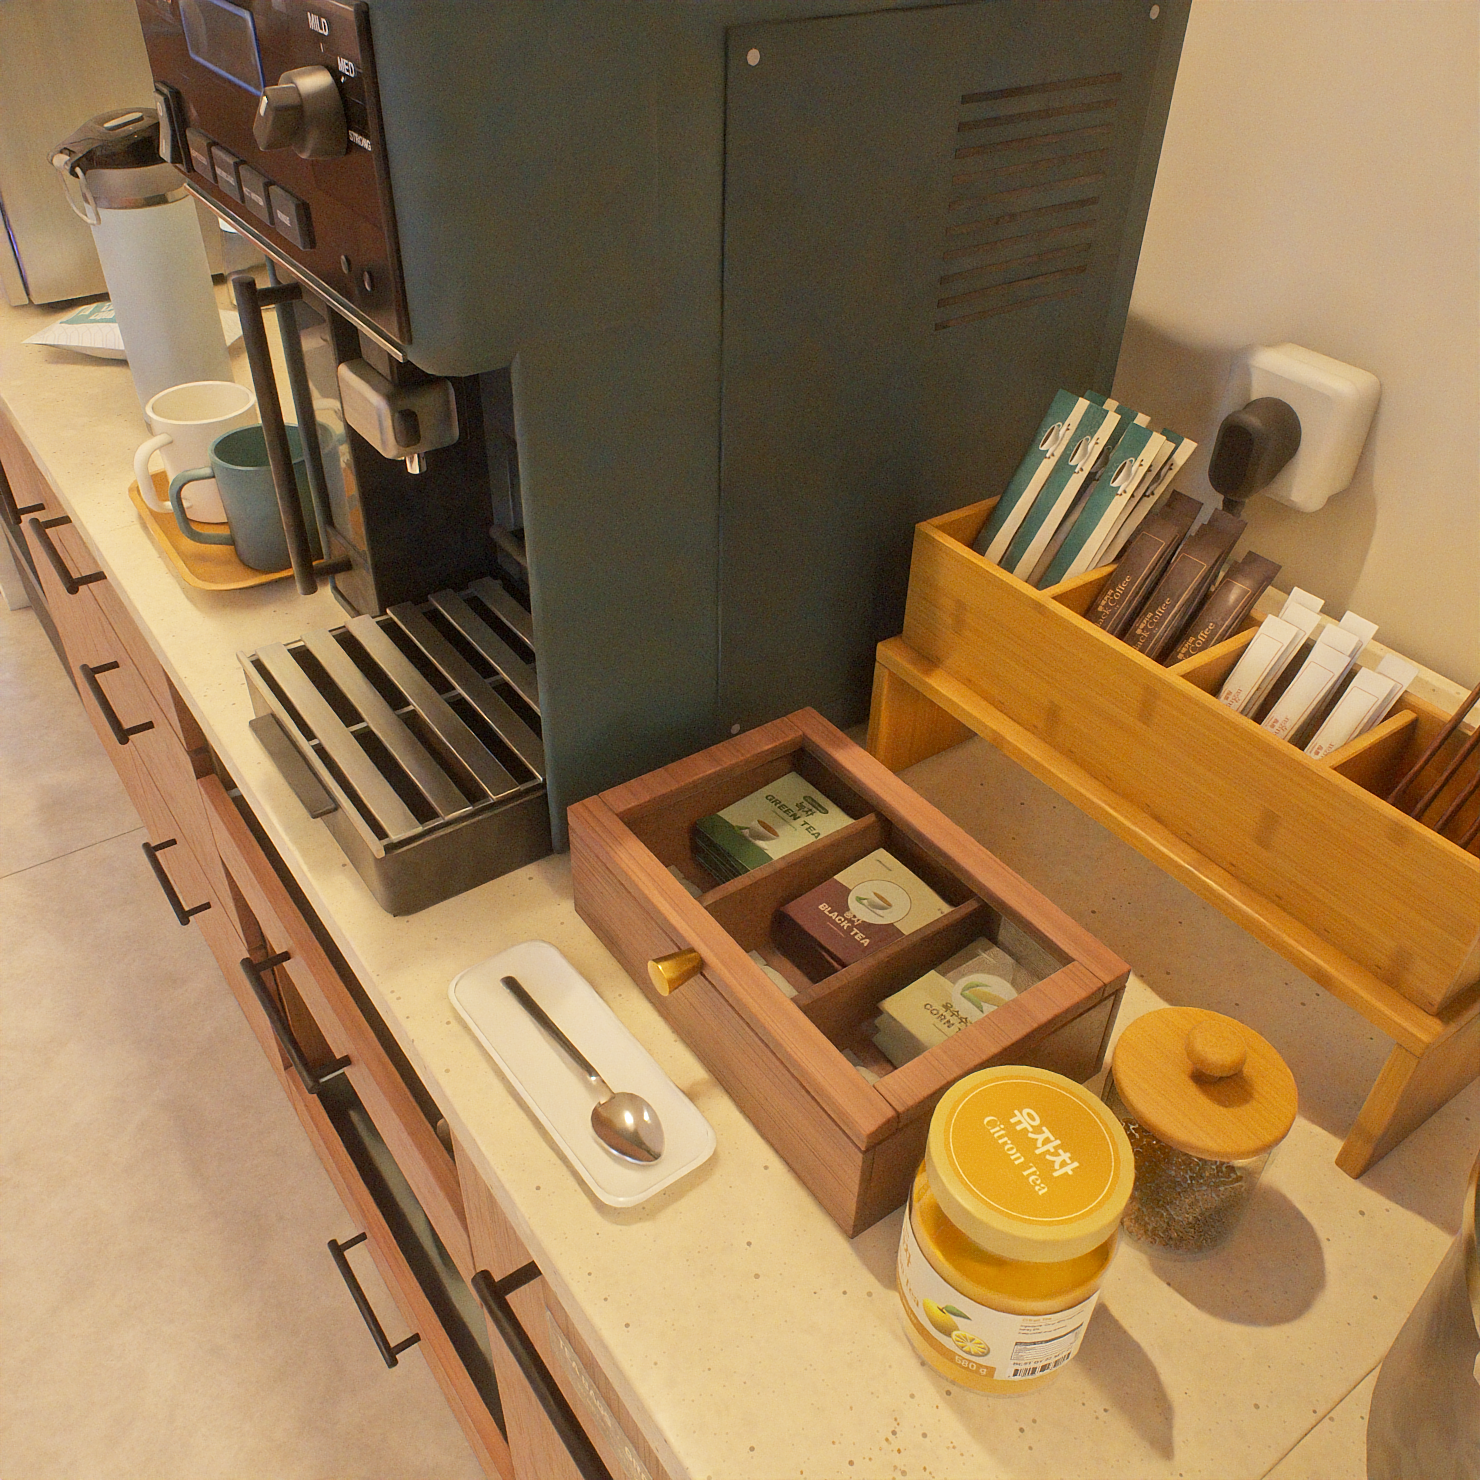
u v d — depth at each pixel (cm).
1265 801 56.2
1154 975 67.3
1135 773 62.1
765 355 61.6
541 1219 55.4
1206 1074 51.6
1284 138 76.2
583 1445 59.0
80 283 134.8
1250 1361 51.3
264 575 95.3
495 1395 124.2
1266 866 57.4
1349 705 58.3
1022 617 64.8
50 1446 132.5
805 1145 55.4
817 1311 52.5
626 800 65.8
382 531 80.7
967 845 63.8
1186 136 81.4
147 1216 153.1
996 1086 48.2
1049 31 61.6
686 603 67.3
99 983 180.8
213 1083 168.2
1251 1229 55.9
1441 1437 41.1
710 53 52.2
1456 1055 56.5
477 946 67.6
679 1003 61.8
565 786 69.0
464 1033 63.1
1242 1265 54.6
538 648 63.2
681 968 57.1
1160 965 67.9
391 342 54.1
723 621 69.3
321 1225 152.8
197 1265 148.5
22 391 120.5
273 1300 145.4
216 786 118.3
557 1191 56.5
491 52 47.0
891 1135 52.0
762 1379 50.3
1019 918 60.5
